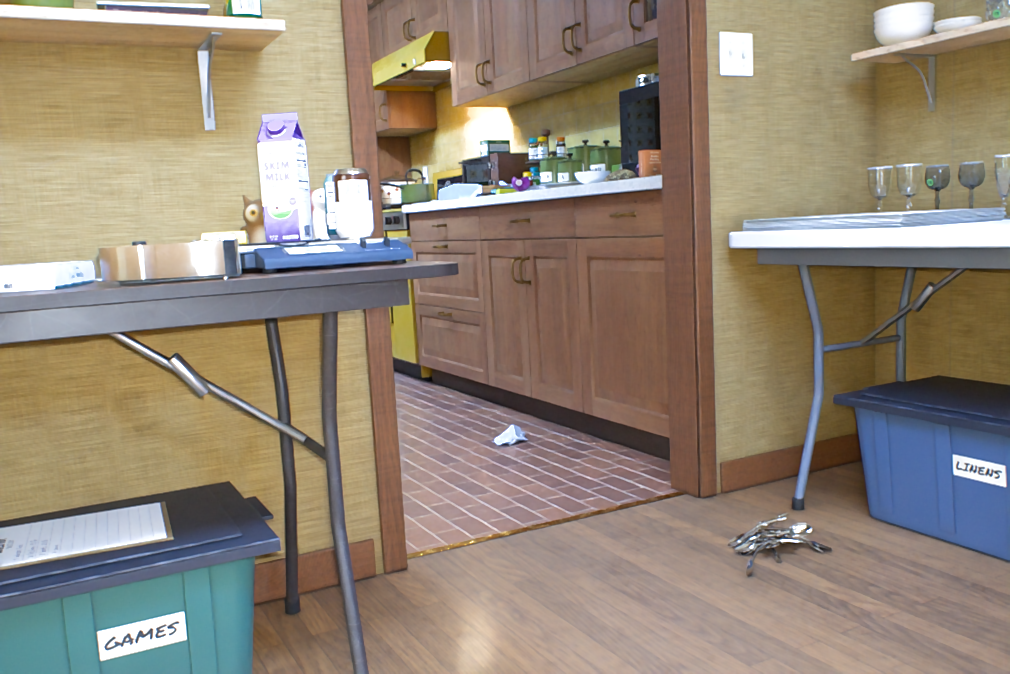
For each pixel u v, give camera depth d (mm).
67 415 1767
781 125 2554
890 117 2679
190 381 1541
